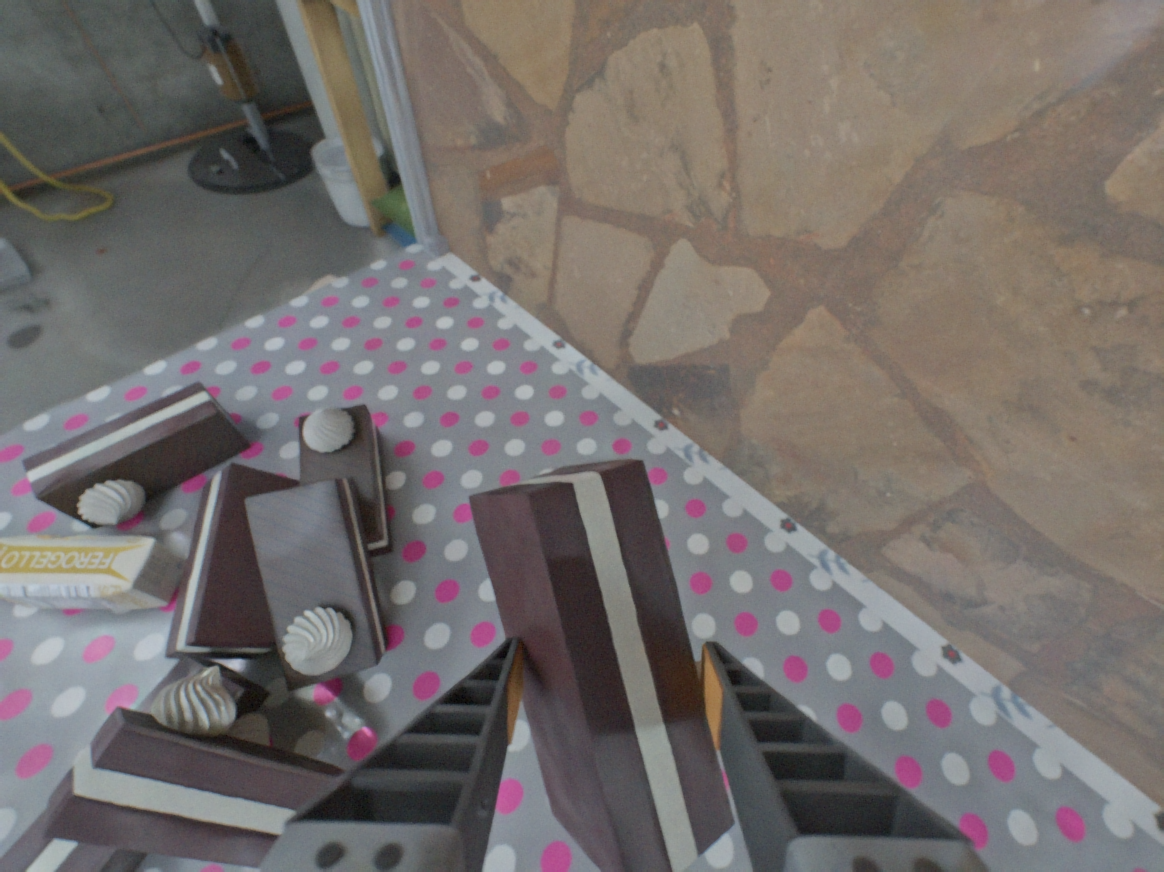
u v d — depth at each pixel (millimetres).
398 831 91
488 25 349
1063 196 191
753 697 134
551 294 487
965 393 259
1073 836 306
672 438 459
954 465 286
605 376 496
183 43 1962
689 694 151
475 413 461
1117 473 230
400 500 408
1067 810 314
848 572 395
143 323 1589
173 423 376
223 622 296
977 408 259
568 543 135
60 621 344
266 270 1760
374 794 104
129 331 1567
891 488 327
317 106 1900
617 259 391
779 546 403
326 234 1892
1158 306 189
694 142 288
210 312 1632
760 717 123
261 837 235
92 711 315
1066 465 244
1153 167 171
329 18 1381
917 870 84
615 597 141
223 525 320
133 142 2037
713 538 404
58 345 1520
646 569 147
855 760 110
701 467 443
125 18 1819
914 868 85
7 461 409
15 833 281
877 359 283
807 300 293
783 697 131
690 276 347
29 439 421
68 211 1886
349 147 1625
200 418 380
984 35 182
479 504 165
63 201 1919
